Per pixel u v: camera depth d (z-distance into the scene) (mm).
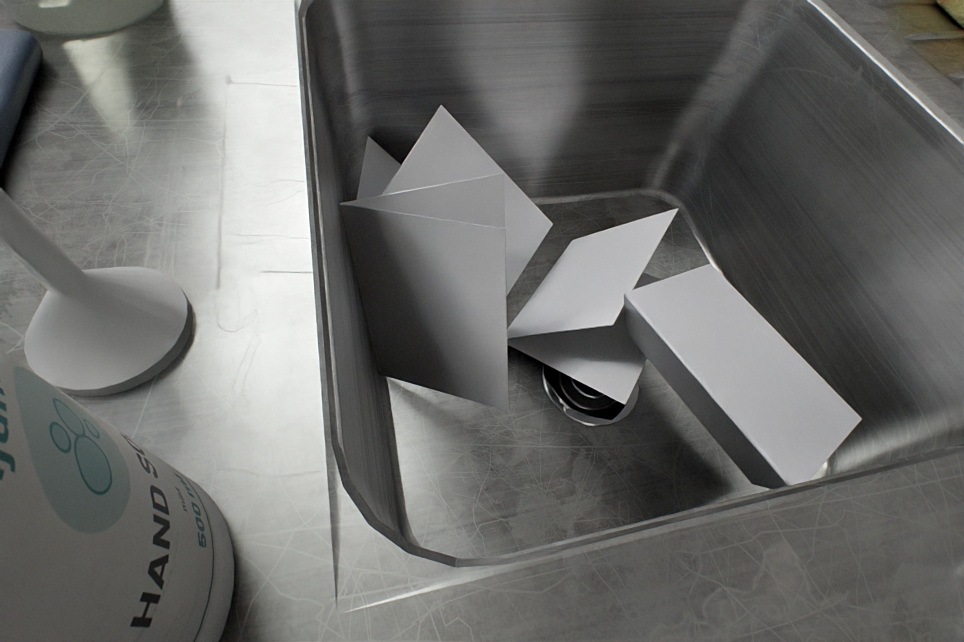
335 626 131
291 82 250
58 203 197
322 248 201
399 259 310
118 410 156
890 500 163
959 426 291
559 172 483
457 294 308
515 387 394
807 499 161
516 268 413
